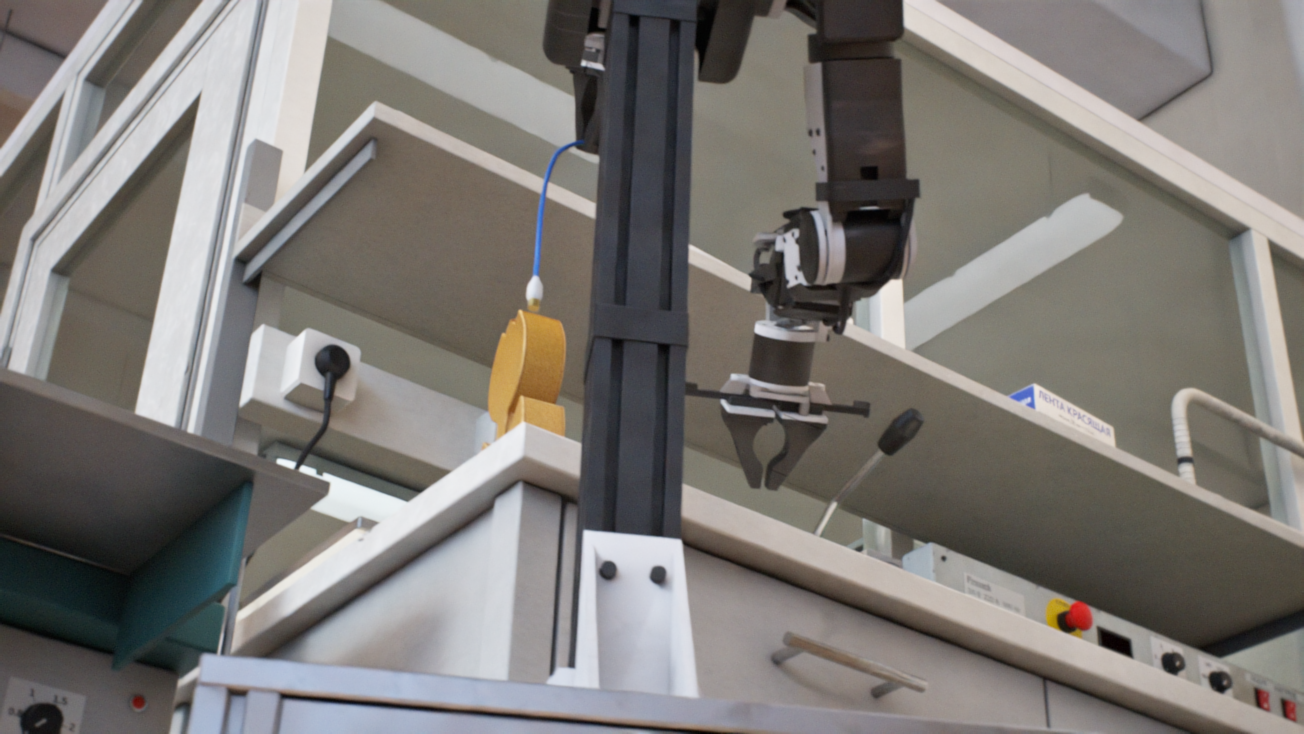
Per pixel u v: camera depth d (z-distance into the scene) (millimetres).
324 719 877
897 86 1438
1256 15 5622
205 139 2647
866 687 1587
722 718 900
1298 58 316
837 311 1582
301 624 1709
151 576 1558
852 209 1441
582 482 1190
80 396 1373
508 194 2074
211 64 2764
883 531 2782
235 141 2505
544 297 2245
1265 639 2928
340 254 2186
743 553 1548
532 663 1387
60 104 3652
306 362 2113
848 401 2420
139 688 1631
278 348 2154
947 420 2450
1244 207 3846
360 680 887
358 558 1606
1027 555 2773
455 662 1455
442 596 1513
